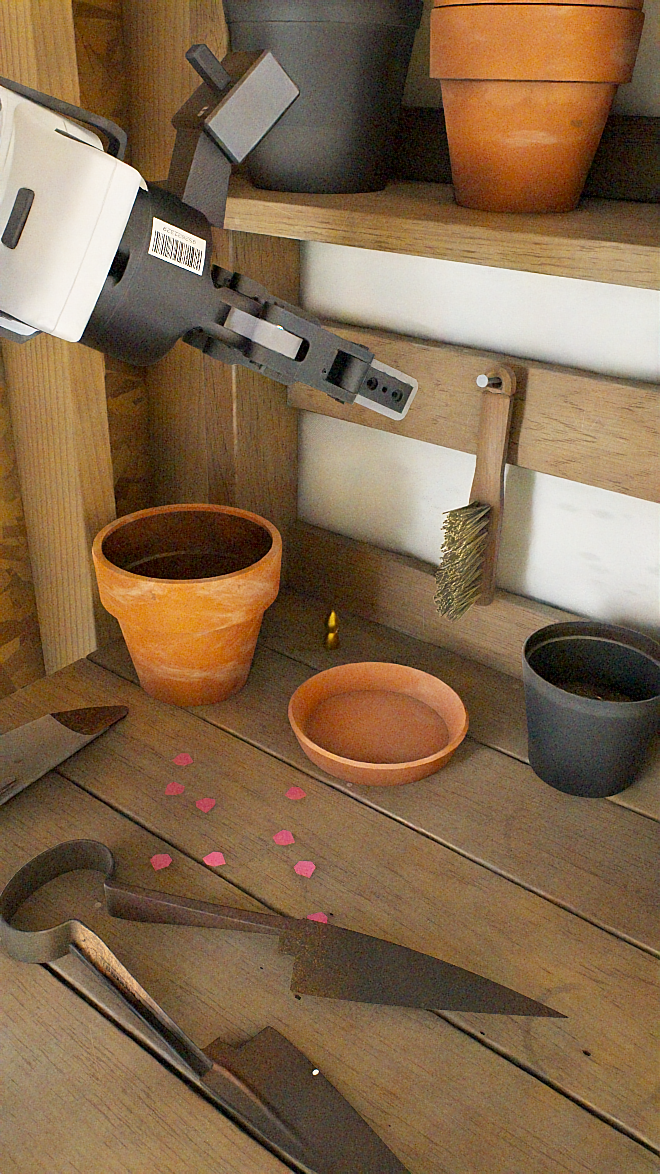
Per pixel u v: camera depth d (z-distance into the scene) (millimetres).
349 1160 454
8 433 859
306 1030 520
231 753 731
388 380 453
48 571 908
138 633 744
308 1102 477
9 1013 526
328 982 528
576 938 580
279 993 541
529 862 636
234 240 762
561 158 543
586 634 736
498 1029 524
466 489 823
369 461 878
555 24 496
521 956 567
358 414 831
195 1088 495
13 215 339
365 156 624
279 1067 491
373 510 896
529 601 809
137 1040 518
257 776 708
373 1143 460
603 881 622
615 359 702
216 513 824
